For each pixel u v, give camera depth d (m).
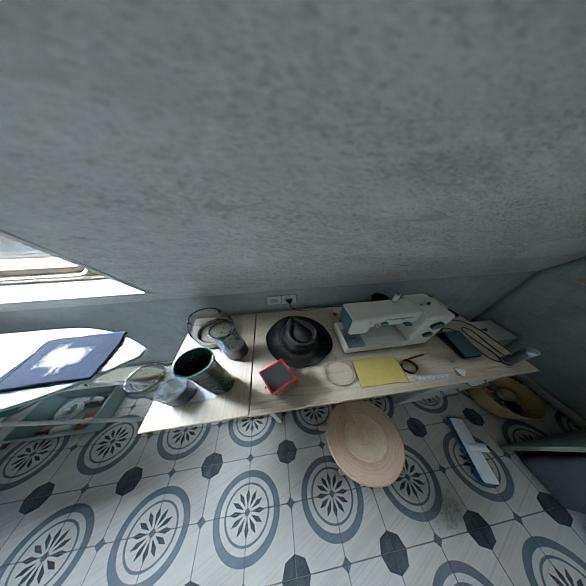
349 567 0.677
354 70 0.209
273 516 0.780
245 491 0.844
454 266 0.891
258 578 0.659
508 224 0.571
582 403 1.047
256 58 0.192
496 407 1.064
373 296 1.023
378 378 0.692
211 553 0.703
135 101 0.213
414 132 0.280
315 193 0.371
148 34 0.171
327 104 0.236
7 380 0.550
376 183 0.364
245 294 0.932
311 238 0.523
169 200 0.348
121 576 0.663
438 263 0.827
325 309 1.068
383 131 0.274
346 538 0.732
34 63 0.180
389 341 0.776
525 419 1.094
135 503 0.813
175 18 0.165
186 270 0.623
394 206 0.434
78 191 0.311
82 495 0.835
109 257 0.502
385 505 0.806
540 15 0.186
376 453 0.673
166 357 1.333
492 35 0.196
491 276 1.120
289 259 0.630
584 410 1.043
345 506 0.804
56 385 0.551
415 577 0.659
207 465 0.922
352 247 0.600
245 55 0.190
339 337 0.832
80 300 0.772
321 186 0.356
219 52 0.186
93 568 0.677
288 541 0.726
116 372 1.277
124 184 0.308
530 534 0.739
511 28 0.192
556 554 0.699
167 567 0.678
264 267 0.668
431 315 0.659
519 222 0.567
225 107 0.227
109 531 0.748
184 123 0.238
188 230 0.434
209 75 0.200
